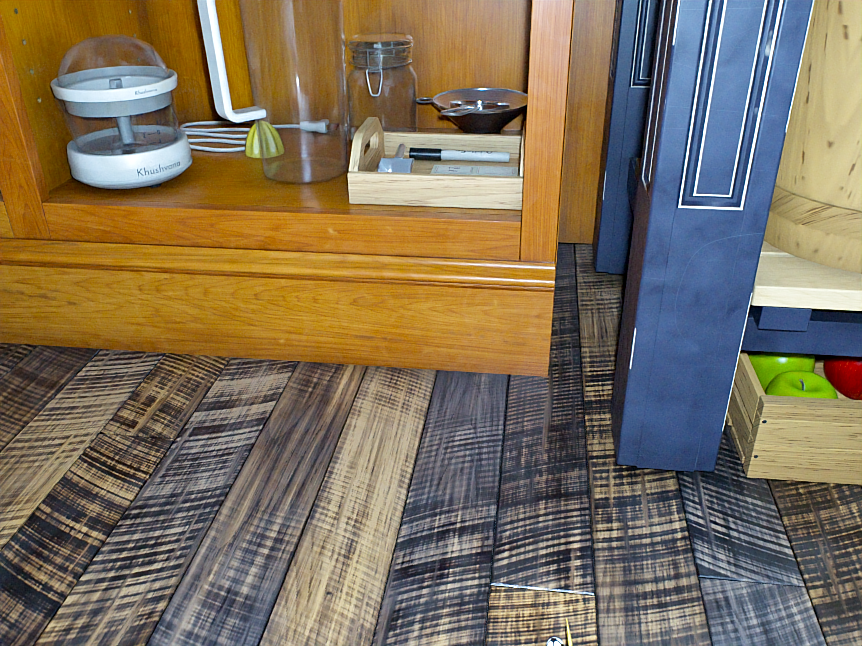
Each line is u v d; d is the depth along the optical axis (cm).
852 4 58.3
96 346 95.2
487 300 85.0
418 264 85.4
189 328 92.1
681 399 68.5
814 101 63.2
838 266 66.4
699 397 68.2
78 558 65.2
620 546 65.7
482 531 67.4
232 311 90.1
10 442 79.1
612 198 104.3
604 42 107.2
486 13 106.6
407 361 90.2
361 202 87.1
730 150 57.6
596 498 70.9
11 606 60.8
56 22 91.9
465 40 108.7
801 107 64.5
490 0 105.7
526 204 81.1
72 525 68.6
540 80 74.8
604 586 61.9
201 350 93.4
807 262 67.7
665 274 63.0
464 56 109.8
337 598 61.2
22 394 86.8
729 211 59.8
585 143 114.3
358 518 69.0
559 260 116.7
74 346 95.7
